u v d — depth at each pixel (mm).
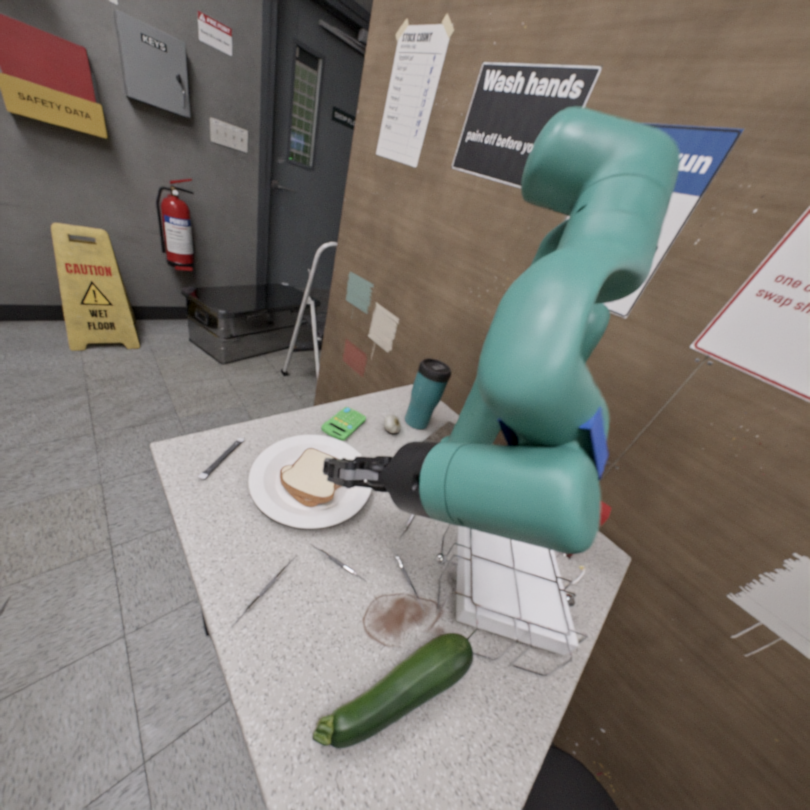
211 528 476
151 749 747
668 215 555
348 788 313
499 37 704
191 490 515
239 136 1973
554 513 207
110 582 977
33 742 709
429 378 737
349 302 1303
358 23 2034
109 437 1380
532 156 322
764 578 549
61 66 1404
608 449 693
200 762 752
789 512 514
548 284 225
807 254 456
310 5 1908
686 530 618
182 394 1718
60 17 1386
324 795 305
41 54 1358
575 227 293
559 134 298
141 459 1339
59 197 1661
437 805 320
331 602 441
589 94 605
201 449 585
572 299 212
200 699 833
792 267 467
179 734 777
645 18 533
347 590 460
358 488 598
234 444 607
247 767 766
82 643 854
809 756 549
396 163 986
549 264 238
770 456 518
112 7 1452
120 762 720
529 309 225
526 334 218
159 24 1559
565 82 629
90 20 1436
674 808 728
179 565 1066
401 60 903
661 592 668
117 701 791
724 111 488
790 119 446
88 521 1094
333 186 2567
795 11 428
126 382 1671
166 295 2198
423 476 284
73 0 1383
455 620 469
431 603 479
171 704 812
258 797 735
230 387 1878
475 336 890
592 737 848
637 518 676
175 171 1883
